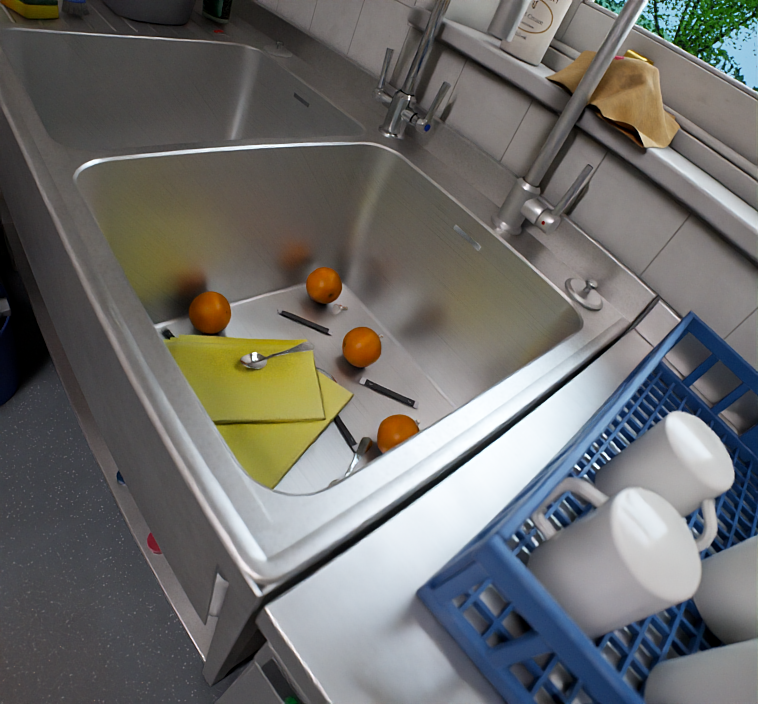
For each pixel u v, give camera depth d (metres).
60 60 0.758
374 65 0.887
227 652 0.559
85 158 0.499
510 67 0.668
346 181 0.822
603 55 0.541
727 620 0.336
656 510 0.286
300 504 0.323
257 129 1.059
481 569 0.251
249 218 0.736
